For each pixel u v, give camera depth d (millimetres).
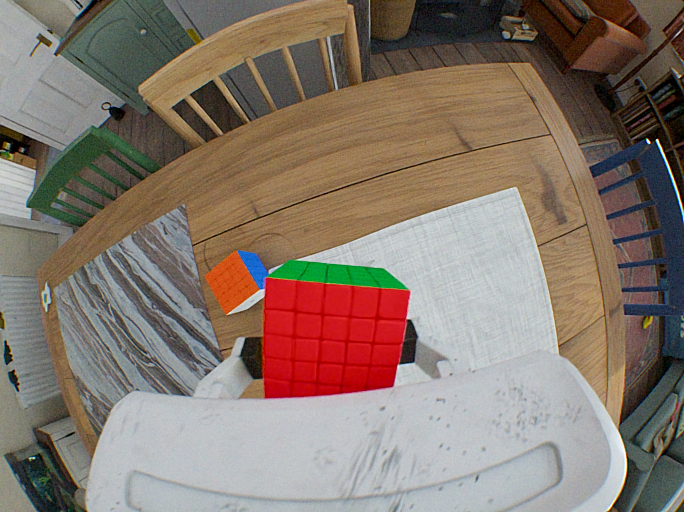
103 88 1089
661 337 860
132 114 1333
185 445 66
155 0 597
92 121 1276
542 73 1075
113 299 413
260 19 279
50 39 424
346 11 295
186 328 391
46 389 720
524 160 355
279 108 932
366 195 377
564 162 348
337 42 587
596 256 331
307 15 292
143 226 414
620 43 502
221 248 394
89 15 418
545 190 349
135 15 609
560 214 344
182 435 70
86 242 434
